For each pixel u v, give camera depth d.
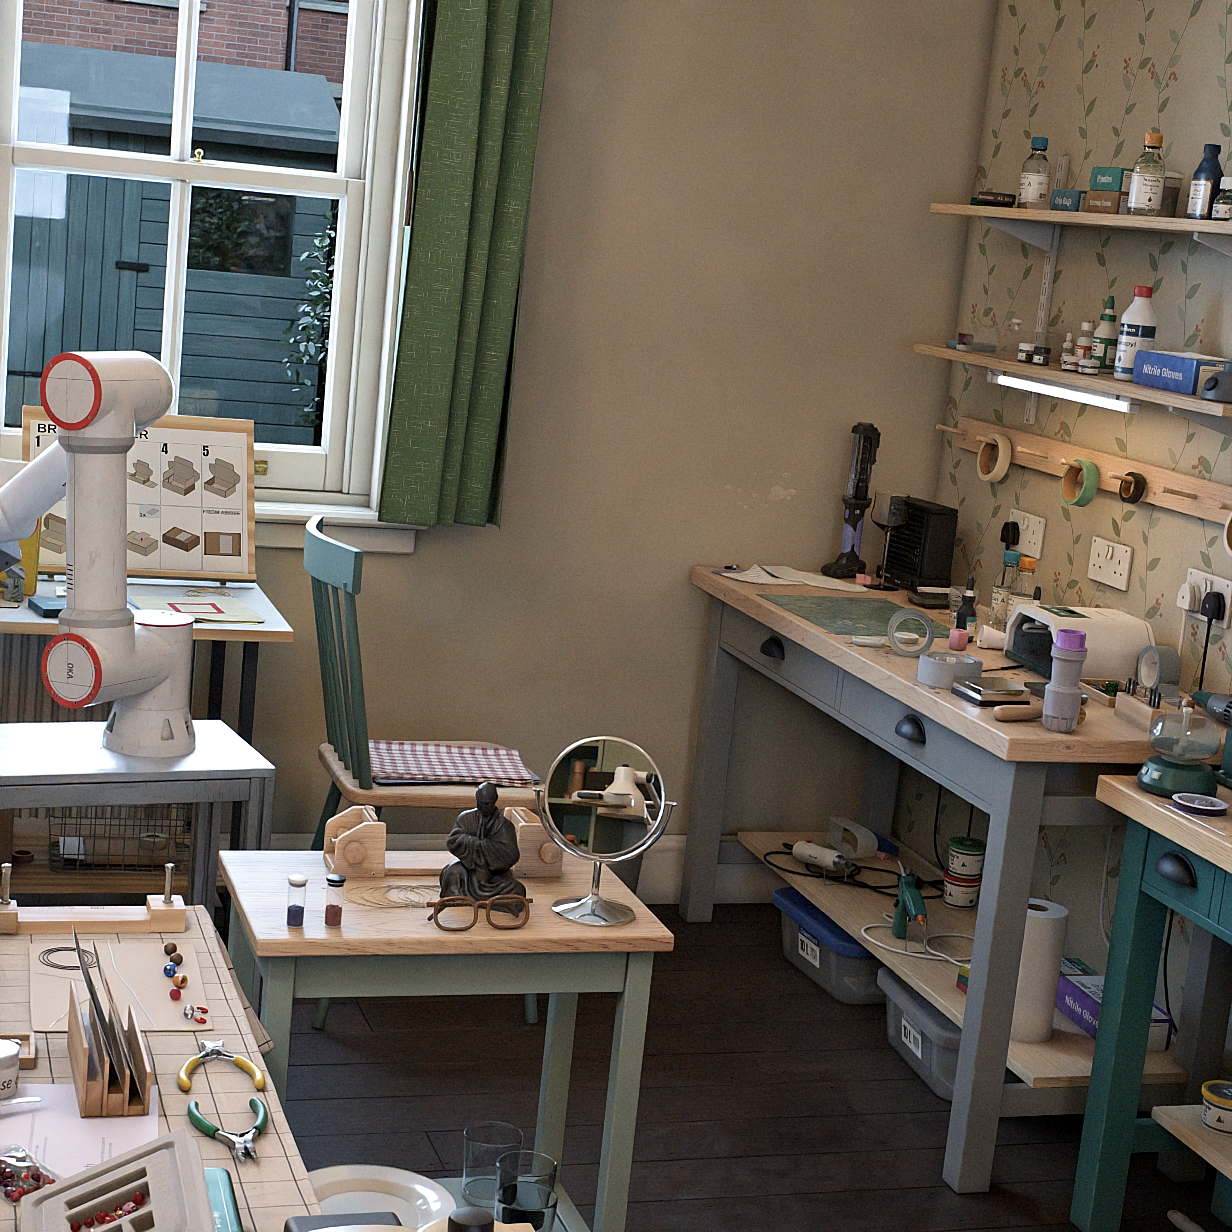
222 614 3.991
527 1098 3.878
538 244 4.662
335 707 4.231
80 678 3.327
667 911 4.997
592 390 4.765
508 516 4.765
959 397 4.971
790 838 4.963
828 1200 3.590
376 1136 3.661
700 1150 3.734
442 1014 4.234
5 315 4.459
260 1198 1.760
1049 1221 3.595
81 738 3.537
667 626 4.931
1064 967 4.111
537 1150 3.008
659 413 4.822
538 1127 3.008
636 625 4.907
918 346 4.730
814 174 4.820
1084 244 4.471
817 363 4.912
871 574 4.995
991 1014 3.610
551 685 4.875
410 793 4.084
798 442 4.937
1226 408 3.640
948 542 4.788
